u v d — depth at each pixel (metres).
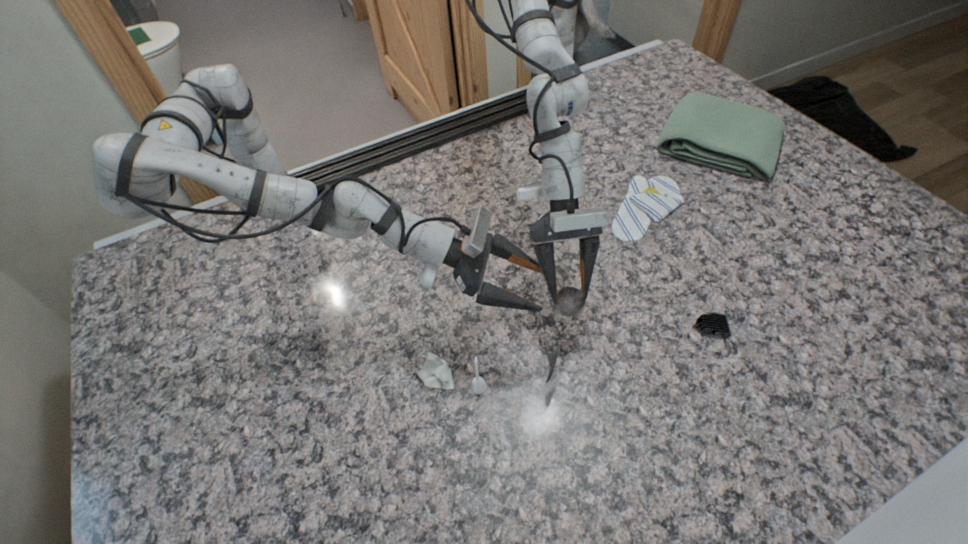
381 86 2.956
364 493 0.825
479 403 0.912
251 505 0.823
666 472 0.819
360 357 0.986
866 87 2.690
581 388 0.919
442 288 1.079
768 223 1.142
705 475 0.812
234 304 1.084
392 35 2.427
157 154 0.688
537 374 0.941
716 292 1.033
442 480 0.832
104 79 1.330
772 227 1.133
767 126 1.268
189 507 0.826
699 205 1.189
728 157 1.232
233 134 1.091
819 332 0.961
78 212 1.541
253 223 1.237
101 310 1.095
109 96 1.363
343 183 0.802
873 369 0.907
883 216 1.135
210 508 0.823
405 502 0.813
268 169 1.186
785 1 2.322
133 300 1.107
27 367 1.494
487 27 0.777
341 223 0.817
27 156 1.371
